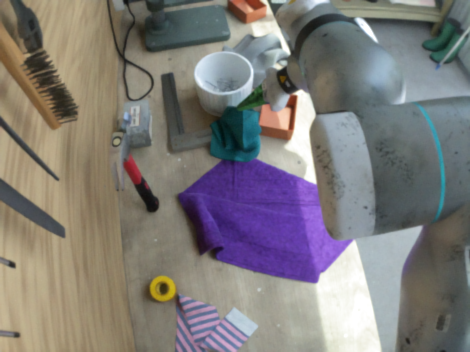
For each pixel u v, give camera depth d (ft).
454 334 0.685
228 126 2.988
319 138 0.755
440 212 0.700
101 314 1.854
